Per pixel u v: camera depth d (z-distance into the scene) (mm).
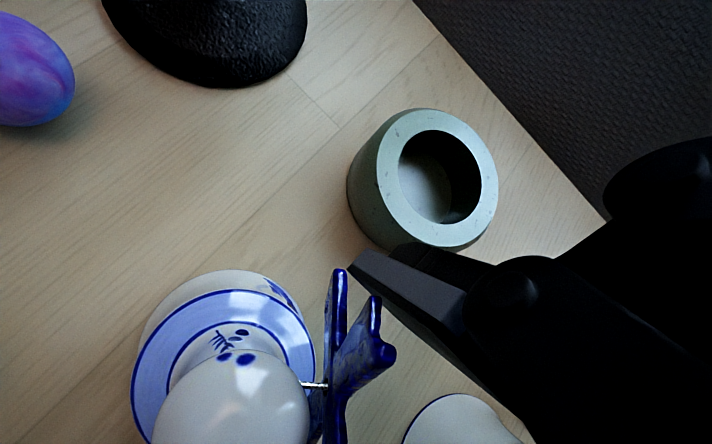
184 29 140
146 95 143
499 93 394
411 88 192
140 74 144
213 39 143
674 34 264
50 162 128
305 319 152
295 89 167
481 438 140
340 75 177
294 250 155
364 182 142
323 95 172
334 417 63
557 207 217
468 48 377
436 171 174
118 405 124
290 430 61
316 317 153
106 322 126
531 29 324
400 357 164
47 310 121
